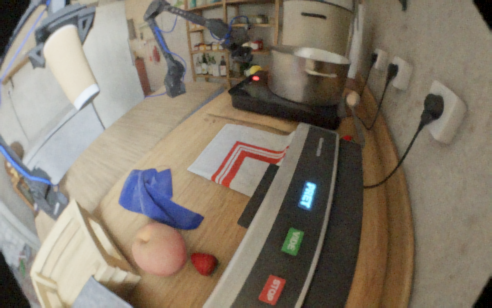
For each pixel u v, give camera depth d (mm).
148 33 2095
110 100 1207
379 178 314
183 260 175
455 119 98
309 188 219
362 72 760
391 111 364
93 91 142
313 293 128
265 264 149
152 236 163
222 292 126
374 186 287
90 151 520
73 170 431
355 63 983
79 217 148
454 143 108
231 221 259
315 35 545
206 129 444
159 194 269
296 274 139
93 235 145
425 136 192
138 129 621
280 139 405
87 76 128
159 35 614
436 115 132
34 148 483
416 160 213
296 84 394
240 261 153
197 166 339
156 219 236
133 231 228
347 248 162
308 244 163
